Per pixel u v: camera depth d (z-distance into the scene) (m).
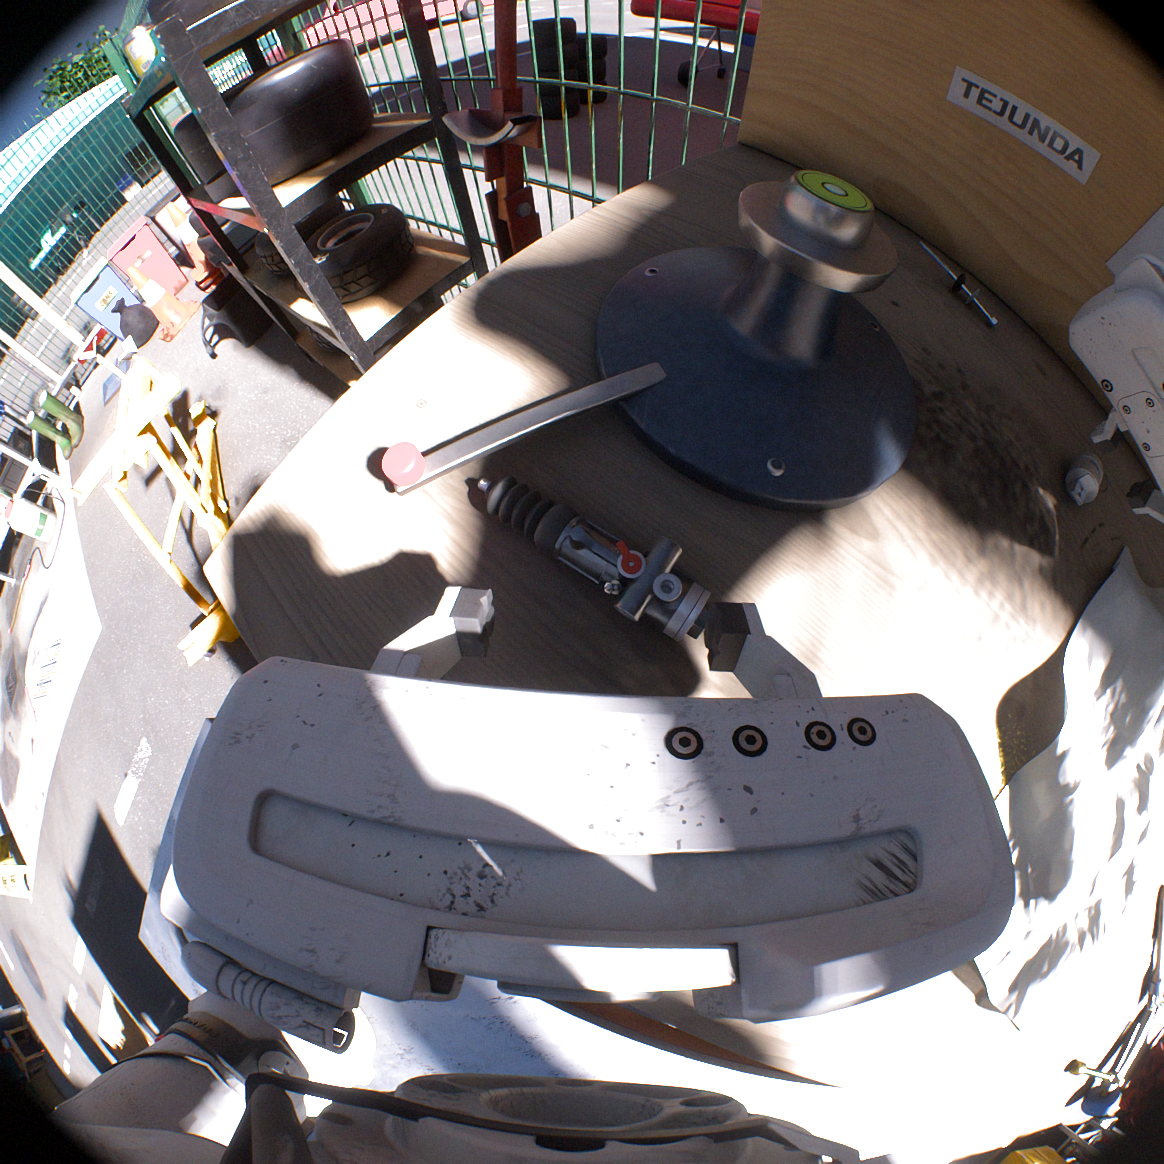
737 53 0.216
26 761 0.908
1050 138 0.087
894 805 0.075
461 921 0.059
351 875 0.064
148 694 1.018
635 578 0.161
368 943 0.053
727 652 0.136
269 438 1.223
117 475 0.685
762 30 0.161
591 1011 0.246
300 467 0.211
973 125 0.131
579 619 0.188
